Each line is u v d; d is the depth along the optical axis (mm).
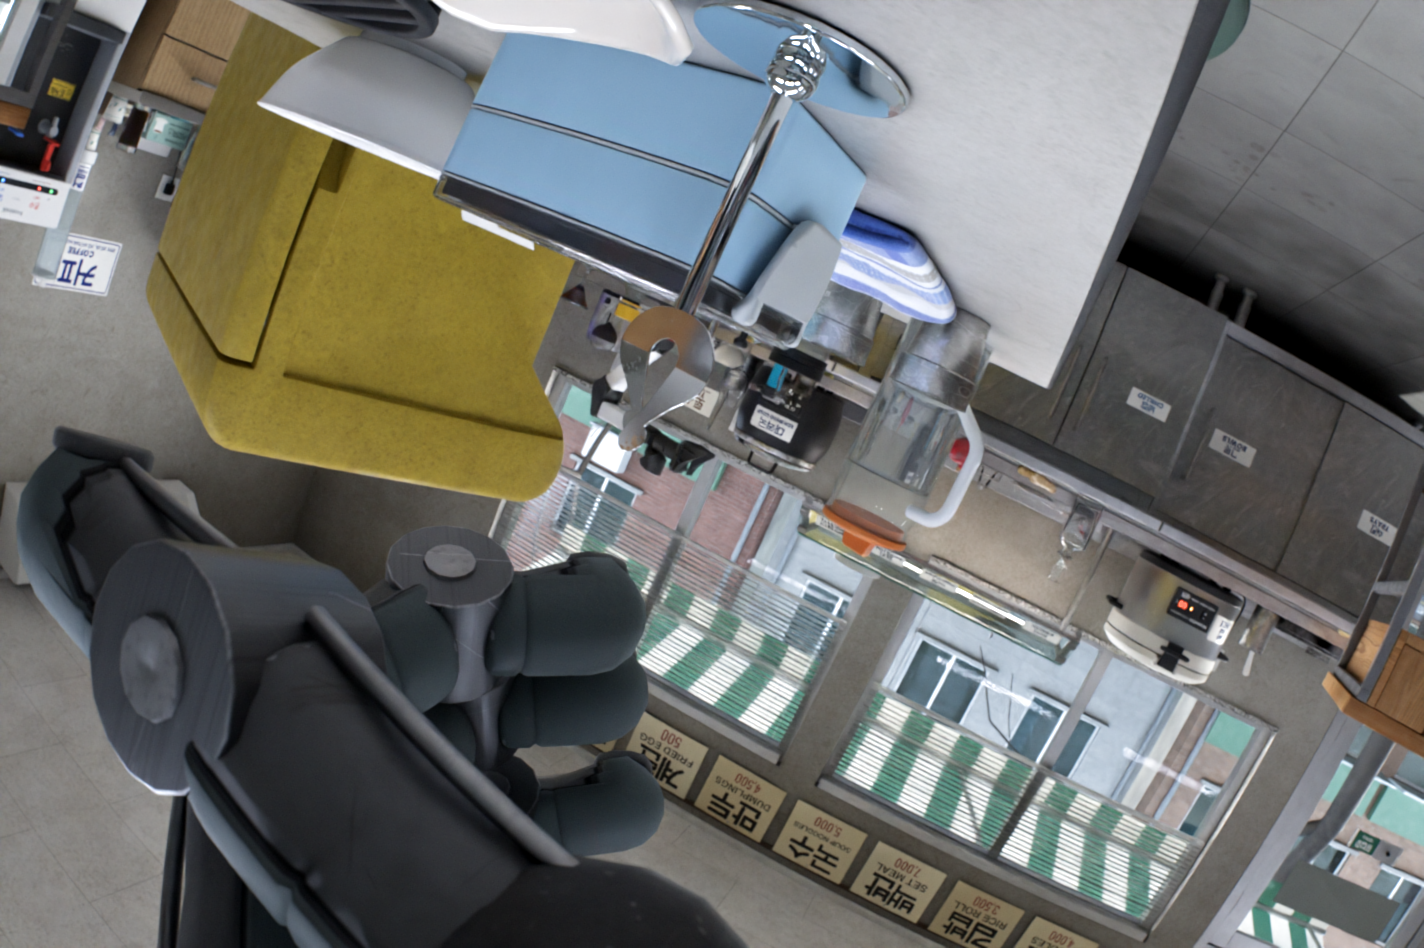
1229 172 1844
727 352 3092
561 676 131
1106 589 3169
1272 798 2946
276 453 1243
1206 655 2611
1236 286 2623
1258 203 1910
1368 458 2422
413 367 1377
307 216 1136
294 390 1226
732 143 357
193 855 68
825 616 3487
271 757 55
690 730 3636
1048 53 208
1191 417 2601
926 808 3365
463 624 107
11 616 2398
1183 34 162
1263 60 1297
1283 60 1255
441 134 567
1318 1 1030
